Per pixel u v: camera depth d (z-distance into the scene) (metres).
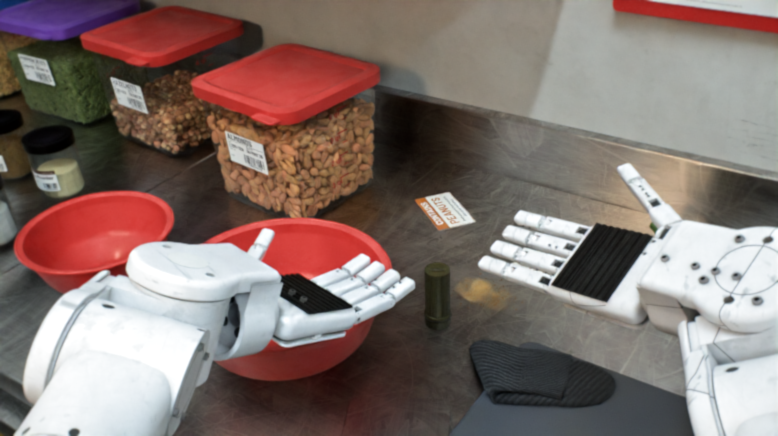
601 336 0.886
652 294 0.568
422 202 1.145
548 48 1.077
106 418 0.443
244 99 1.022
